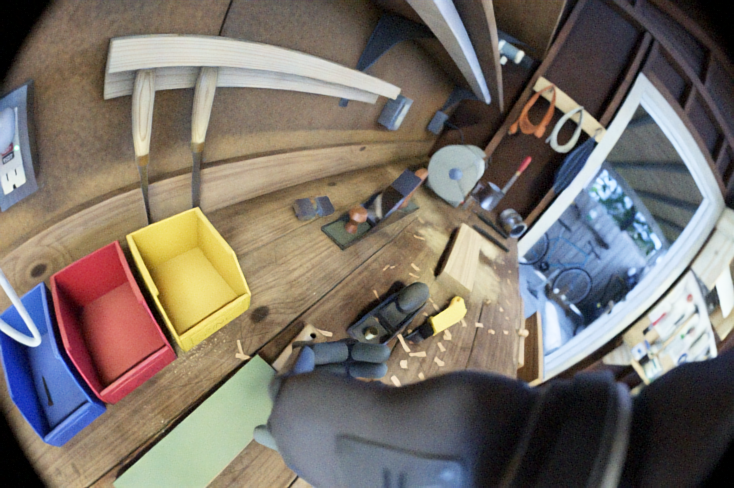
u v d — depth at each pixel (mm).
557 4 317
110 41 73
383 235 543
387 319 370
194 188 284
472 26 227
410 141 982
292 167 480
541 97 953
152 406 145
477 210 1013
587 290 2811
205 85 194
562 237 2793
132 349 167
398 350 345
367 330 325
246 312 282
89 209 155
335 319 338
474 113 1173
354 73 352
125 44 77
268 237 389
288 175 487
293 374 97
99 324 153
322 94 418
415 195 796
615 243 2617
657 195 1722
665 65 391
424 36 348
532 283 3112
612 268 2746
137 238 198
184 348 201
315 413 69
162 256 249
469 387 60
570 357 1272
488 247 775
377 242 515
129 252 236
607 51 614
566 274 3223
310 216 459
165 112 200
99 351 136
